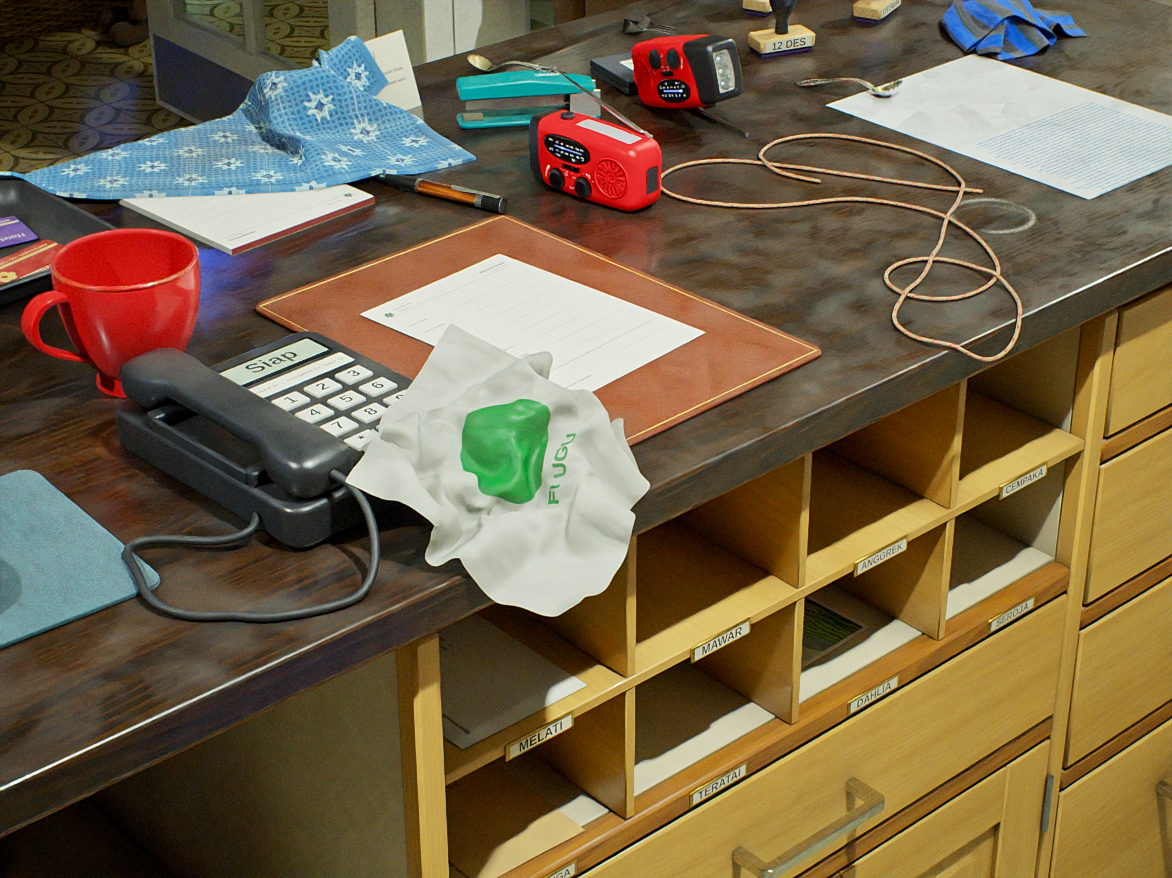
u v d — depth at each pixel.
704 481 1.483
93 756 1.212
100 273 1.584
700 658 1.597
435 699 1.419
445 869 1.488
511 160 1.943
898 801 1.851
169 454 1.446
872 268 1.746
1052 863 2.085
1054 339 1.841
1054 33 2.234
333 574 1.360
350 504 1.391
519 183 1.898
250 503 1.394
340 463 1.373
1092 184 1.891
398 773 1.461
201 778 1.700
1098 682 2.012
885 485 1.784
